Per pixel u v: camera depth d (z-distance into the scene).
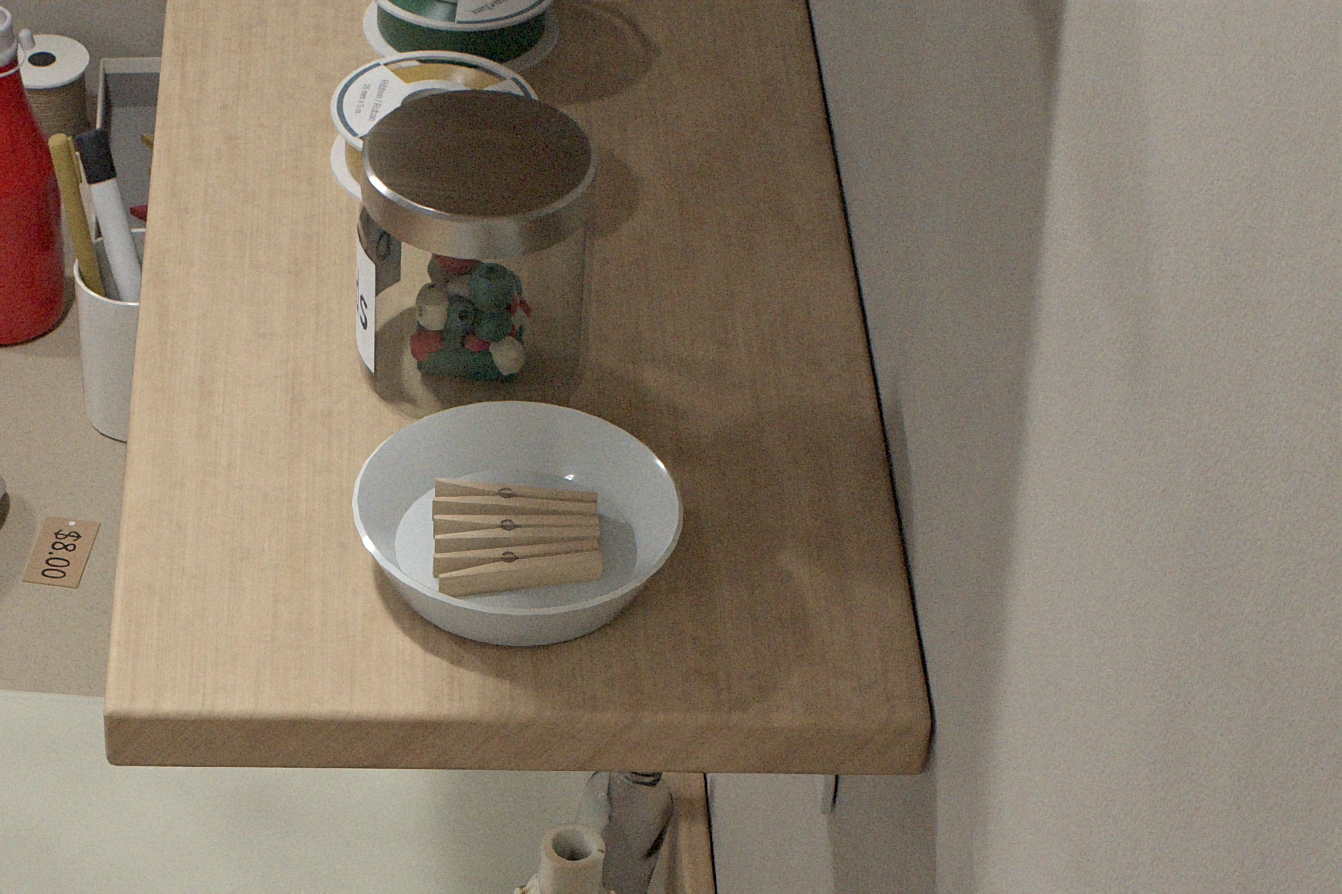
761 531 0.962
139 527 0.964
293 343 1.024
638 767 0.920
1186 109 0.628
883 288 1.003
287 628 0.934
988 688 0.834
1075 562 0.732
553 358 1.019
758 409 1.001
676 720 0.909
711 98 1.119
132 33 1.996
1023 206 0.788
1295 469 0.555
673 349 1.022
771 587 0.945
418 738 0.915
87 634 1.680
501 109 0.983
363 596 0.943
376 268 1.018
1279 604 0.566
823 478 0.979
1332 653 0.534
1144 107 0.663
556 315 1.034
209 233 1.065
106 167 1.741
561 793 1.596
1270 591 0.572
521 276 1.048
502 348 0.973
